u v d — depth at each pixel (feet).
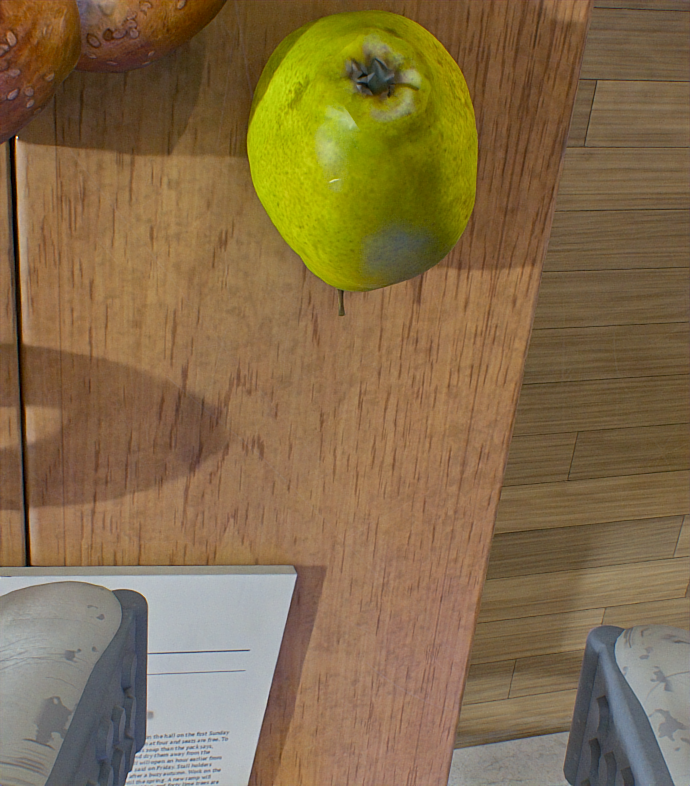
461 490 1.390
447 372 1.303
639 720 0.289
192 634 1.348
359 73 0.896
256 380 1.235
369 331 1.247
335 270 0.975
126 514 1.267
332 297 1.214
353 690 1.496
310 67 0.915
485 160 1.191
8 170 1.055
